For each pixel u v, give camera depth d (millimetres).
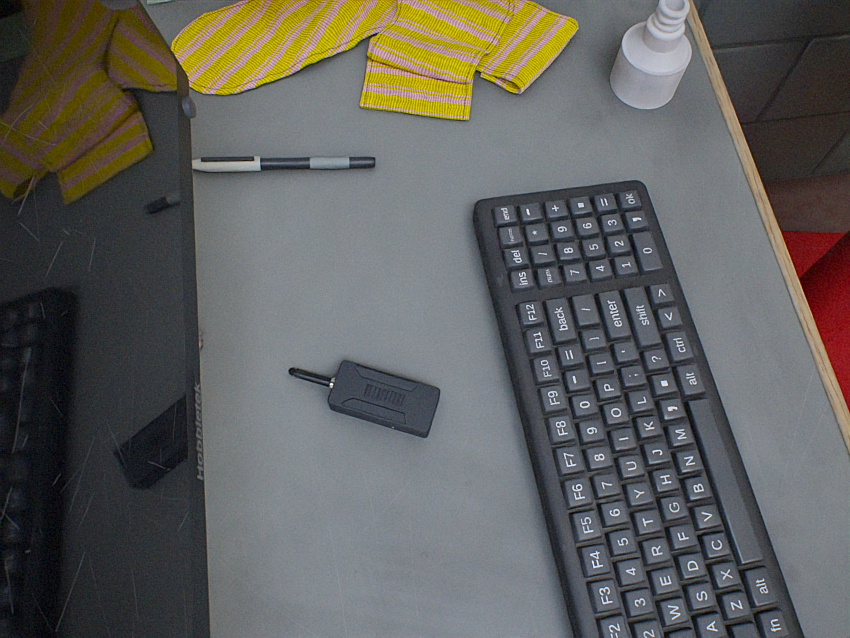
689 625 455
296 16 647
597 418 503
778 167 1652
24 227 265
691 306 556
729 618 453
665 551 466
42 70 298
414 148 606
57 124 301
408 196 588
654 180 599
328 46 633
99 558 271
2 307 244
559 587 477
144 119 391
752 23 1220
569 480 479
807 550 490
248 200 583
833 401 531
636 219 561
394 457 508
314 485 499
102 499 281
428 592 475
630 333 523
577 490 477
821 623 473
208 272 558
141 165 376
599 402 508
